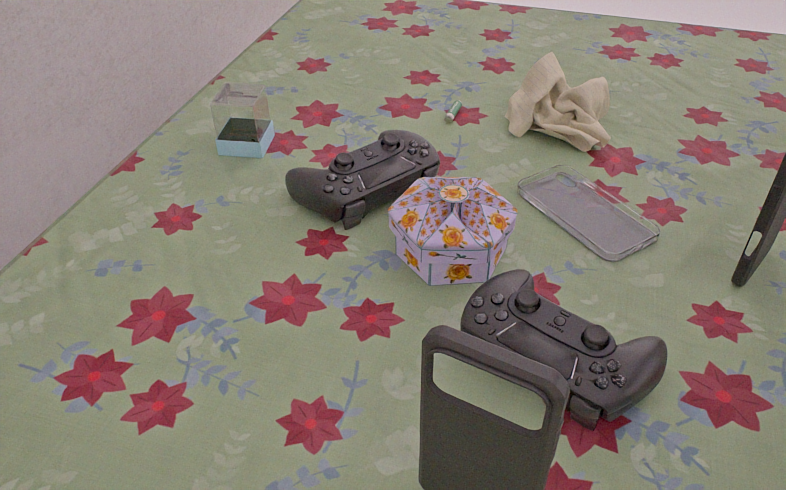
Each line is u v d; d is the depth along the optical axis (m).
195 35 1.246
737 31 1.072
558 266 0.657
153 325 0.600
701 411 0.529
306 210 0.725
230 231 0.698
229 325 0.599
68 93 0.960
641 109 0.886
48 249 0.678
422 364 0.389
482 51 1.020
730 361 0.567
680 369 0.561
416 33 1.070
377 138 0.834
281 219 0.713
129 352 0.576
